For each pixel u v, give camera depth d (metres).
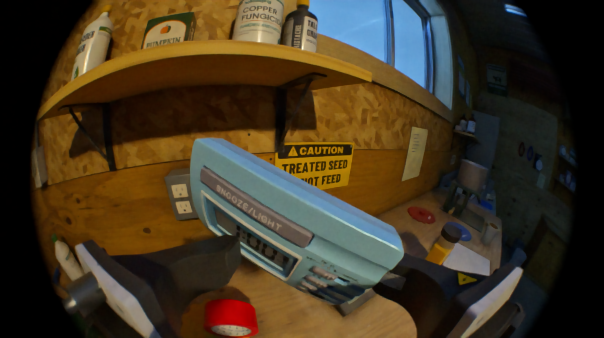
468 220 0.641
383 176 0.660
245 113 0.340
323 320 0.290
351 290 0.064
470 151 1.469
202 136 0.313
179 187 0.276
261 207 0.064
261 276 0.402
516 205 1.094
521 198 1.000
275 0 0.176
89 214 0.179
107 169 0.204
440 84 0.855
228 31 0.245
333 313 0.308
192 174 0.078
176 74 0.159
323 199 0.066
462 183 0.676
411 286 0.054
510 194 1.229
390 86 0.484
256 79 0.263
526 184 0.905
